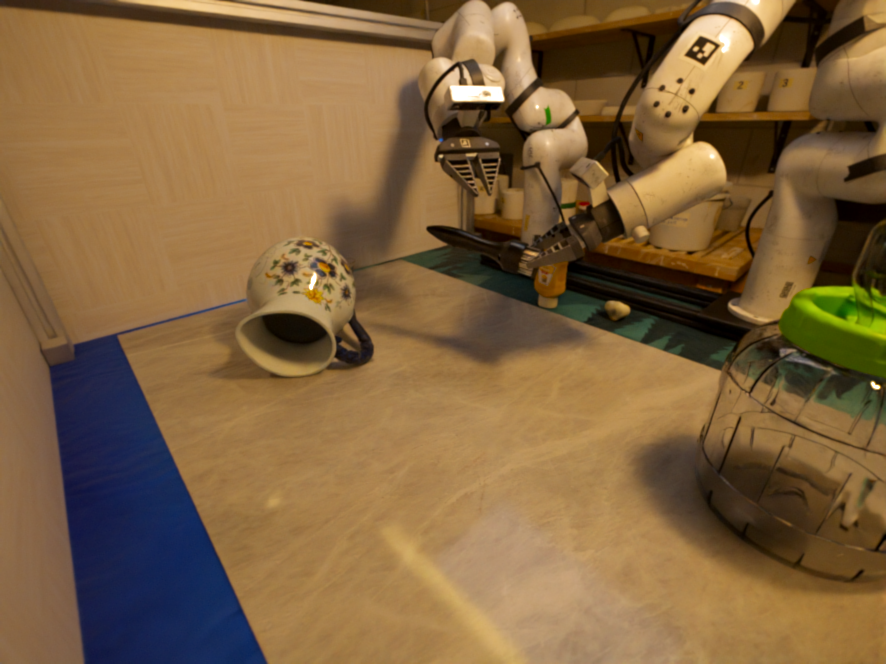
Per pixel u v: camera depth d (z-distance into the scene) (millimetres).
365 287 1059
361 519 445
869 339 310
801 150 662
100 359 764
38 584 311
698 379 666
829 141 631
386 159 1146
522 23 970
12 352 529
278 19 836
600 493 469
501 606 363
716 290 1292
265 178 954
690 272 1350
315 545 419
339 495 474
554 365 712
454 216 1386
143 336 838
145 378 700
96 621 361
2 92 655
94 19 695
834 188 628
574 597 369
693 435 551
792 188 683
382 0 2634
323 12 887
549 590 375
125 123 763
